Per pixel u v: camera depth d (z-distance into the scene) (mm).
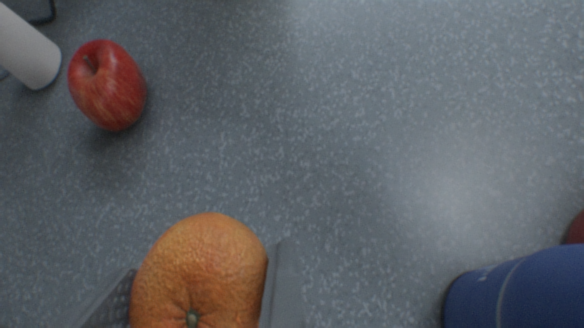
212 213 131
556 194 280
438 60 332
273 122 346
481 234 282
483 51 326
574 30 316
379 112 328
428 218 293
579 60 307
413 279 282
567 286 126
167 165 355
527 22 326
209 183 340
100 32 426
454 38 335
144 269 120
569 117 295
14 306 342
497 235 280
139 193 352
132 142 371
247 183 333
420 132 315
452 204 293
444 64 330
